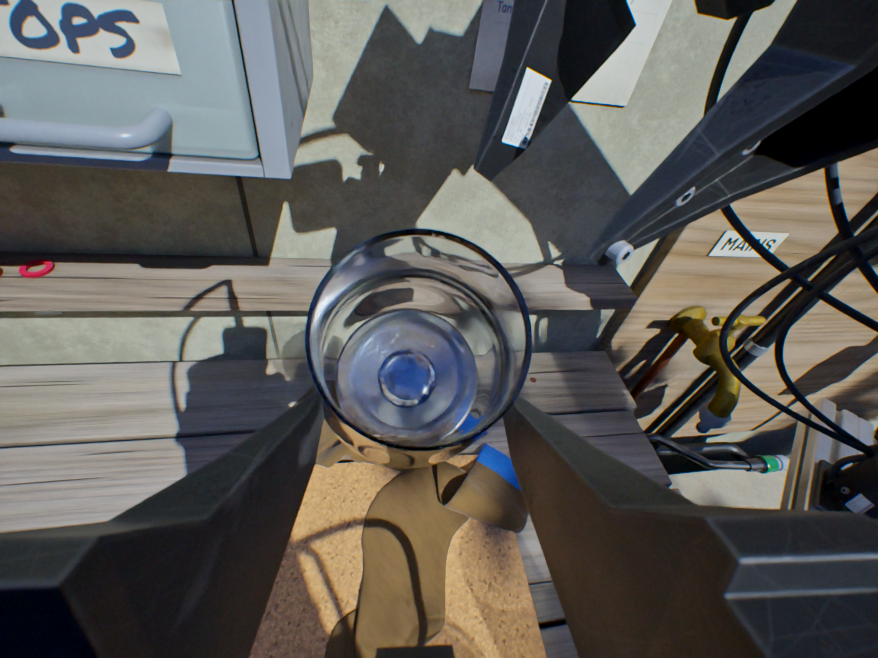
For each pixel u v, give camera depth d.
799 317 0.551
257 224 0.390
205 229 0.385
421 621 0.306
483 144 0.143
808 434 0.479
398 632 0.299
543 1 0.124
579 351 0.622
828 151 0.101
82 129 0.142
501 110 0.137
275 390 0.453
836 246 0.265
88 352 0.476
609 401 0.508
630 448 0.463
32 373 0.427
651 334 0.585
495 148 0.144
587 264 0.492
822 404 0.499
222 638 0.073
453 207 0.408
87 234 0.372
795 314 0.315
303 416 0.104
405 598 0.319
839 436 0.378
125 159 0.173
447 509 0.374
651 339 0.594
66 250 0.380
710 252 0.479
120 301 0.352
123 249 0.388
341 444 0.395
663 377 0.680
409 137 0.352
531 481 0.103
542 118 0.149
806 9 0.076
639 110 0.364
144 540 0.053
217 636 0.071
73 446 0.380
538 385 0.510
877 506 0.361
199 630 0.066
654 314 0.552
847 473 0.389
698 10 0.118
